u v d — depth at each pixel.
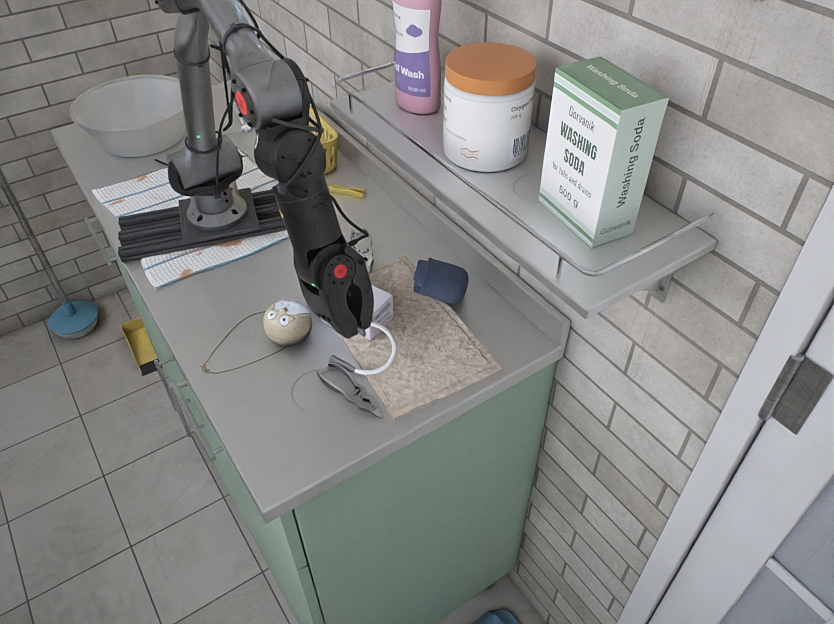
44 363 2.152
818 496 0.756
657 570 1.058
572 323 0.990
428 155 0.775
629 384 0.934
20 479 1.846
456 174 0.740
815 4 0.533
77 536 1.725
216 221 1.177
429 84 0.870
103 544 1.709
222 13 0.760
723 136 0.652
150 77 1.503
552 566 1.399
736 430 0.791
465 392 0.955
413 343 1.018
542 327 1.033
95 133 1.352
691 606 1.040
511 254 0.702
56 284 2.128
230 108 1.070
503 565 1.507
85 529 1.739
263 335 1.038
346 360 1.000
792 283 0.649
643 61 0.696
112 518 1.761
